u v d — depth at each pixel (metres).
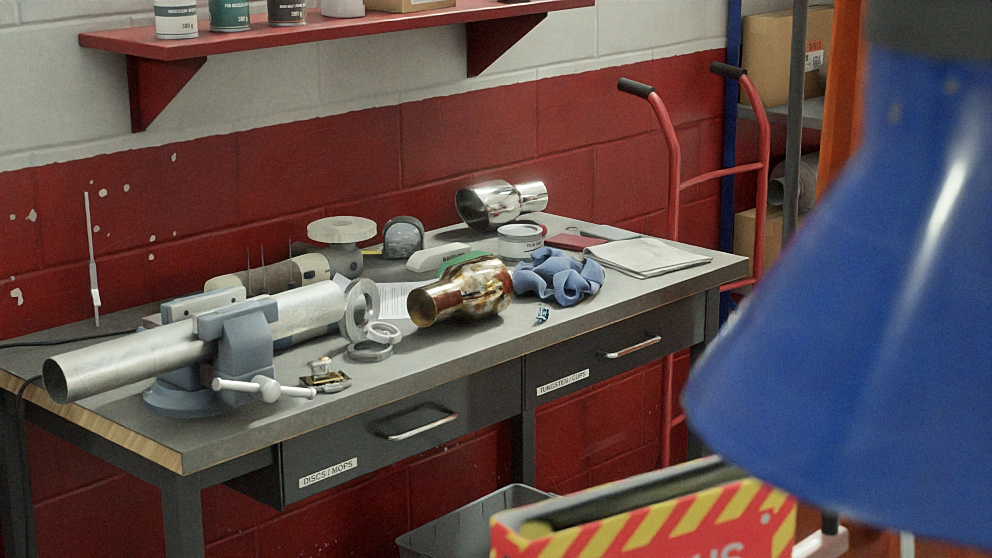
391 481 3.152
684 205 3.715
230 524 2.856
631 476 3.776
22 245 2.425
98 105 2.476
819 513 3.596
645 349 2.774
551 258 2.681
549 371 2.584
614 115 3.449
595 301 2.612
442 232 3.074
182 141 2.609
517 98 3.203
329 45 2.804
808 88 3.814
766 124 3.548
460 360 2.341
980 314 0.597
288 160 2.786
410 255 2.875
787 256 0.695
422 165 3.038
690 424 0.693
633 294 2.650
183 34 2.337
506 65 3.159
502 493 3.231
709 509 1.166
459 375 2.346
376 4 2.694
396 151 2.979
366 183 2.938
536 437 3.472
